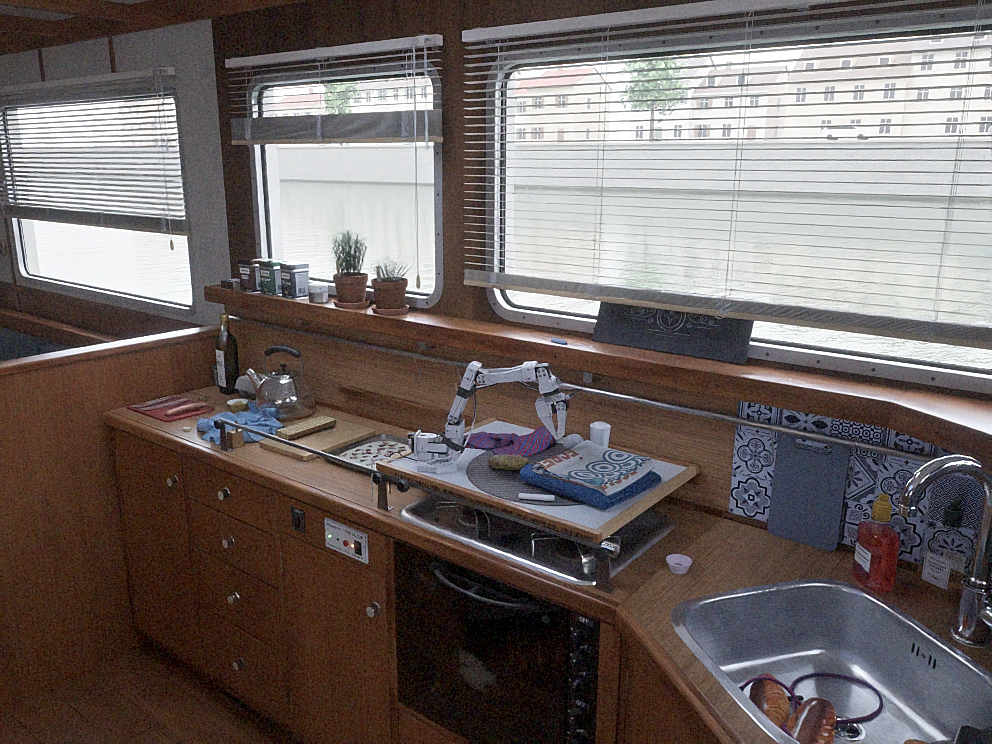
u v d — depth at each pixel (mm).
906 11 1502
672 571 1597
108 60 3226
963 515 1540
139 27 3013
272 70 2631
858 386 1642
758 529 1792
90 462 2627
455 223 2282
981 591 1342
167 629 2666
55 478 2545
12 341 4090
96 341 3581
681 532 1775
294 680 2244
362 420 2530
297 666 2220
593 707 1584
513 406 2180
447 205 2287
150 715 2526
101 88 3300
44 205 3728
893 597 1514
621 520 1582
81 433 2588
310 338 2659
